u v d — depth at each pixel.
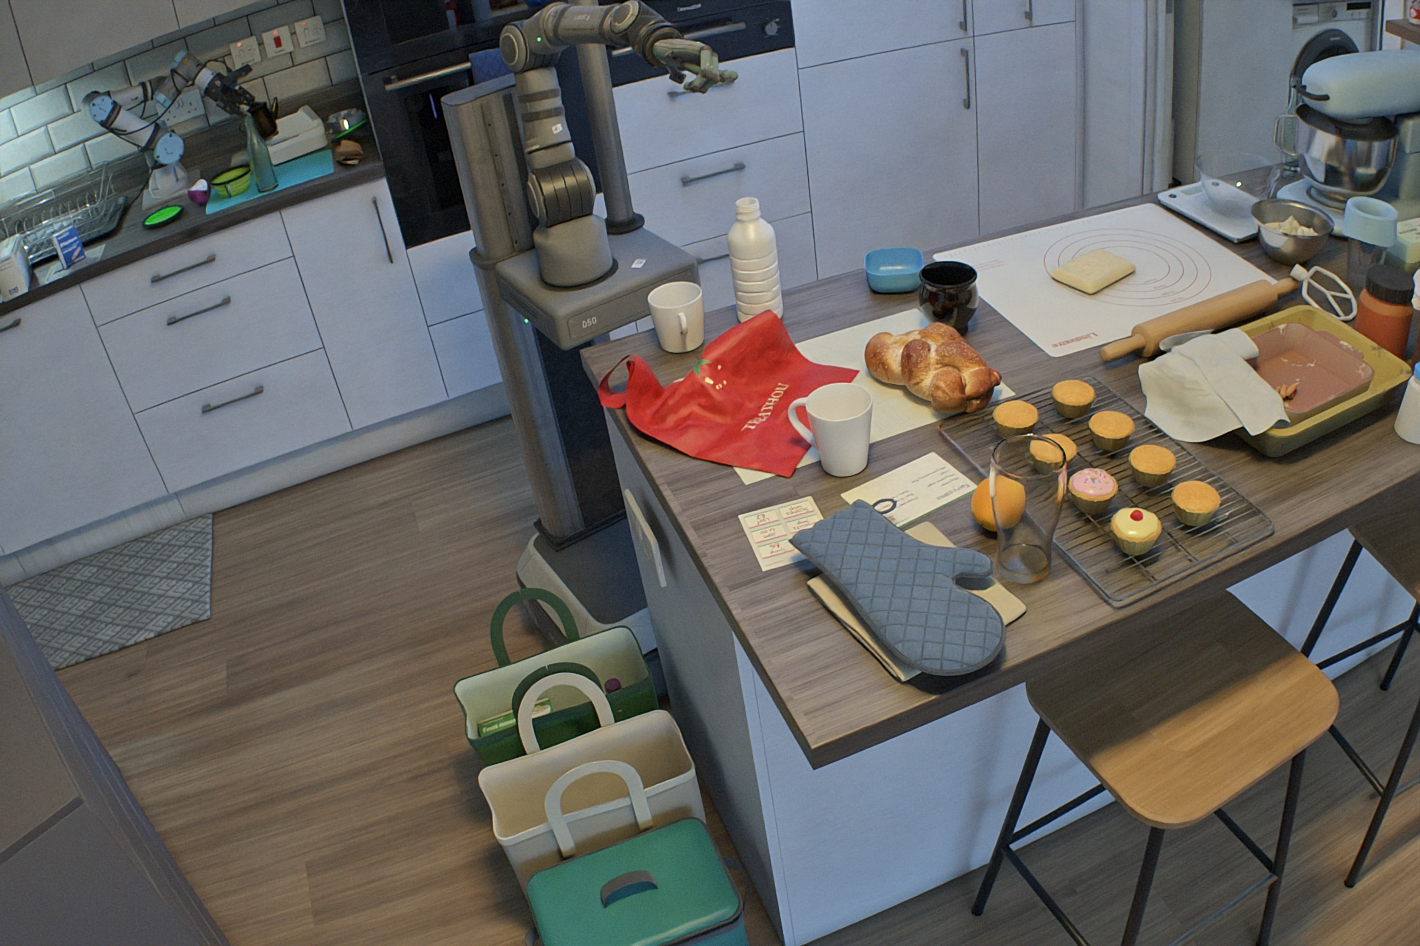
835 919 1.889
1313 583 1.922
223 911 2.049
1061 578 1.267
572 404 2.323
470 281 3.068
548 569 2.427
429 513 3.061
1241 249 1.865
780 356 1.665
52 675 2.004
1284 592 1.892
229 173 2.818
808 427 1.552
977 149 3.447
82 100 2.625
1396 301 1.461
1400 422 1.384
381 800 2.264
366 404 3.145
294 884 2.099
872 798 1.719
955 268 1.709
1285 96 3.789
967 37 3.215
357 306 2.977
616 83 2.910
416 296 3.030
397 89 2.695
